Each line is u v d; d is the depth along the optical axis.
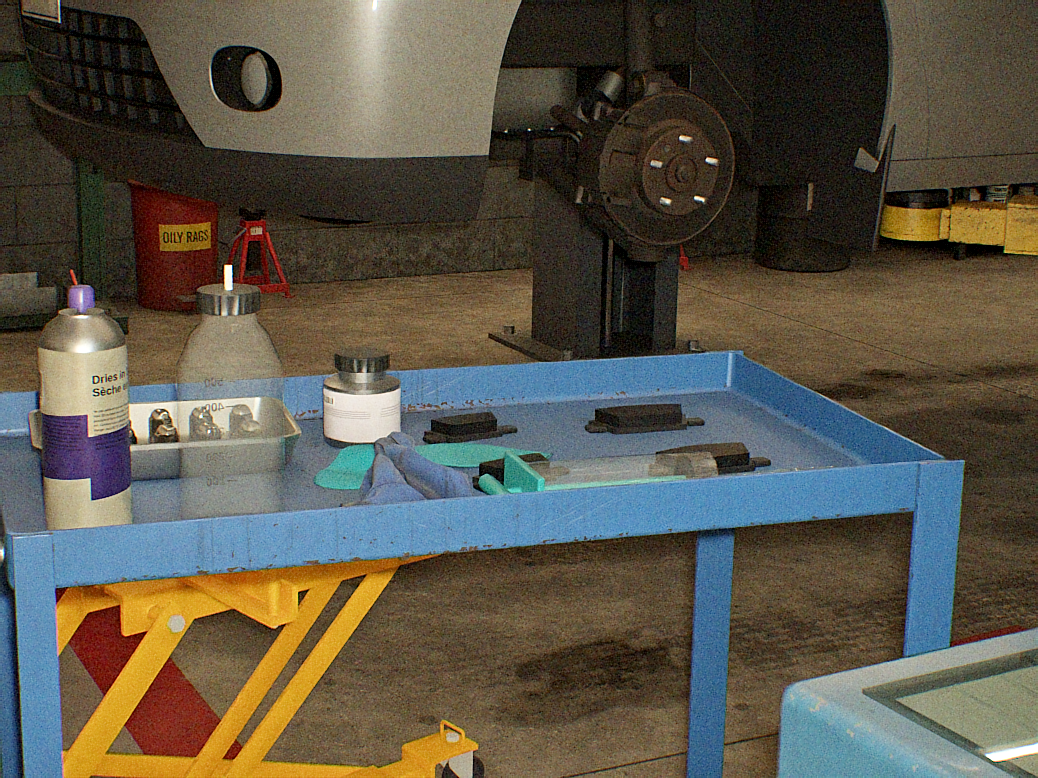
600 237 5.586
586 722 3.070
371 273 6.944
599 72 3.919
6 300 5.863
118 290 6.521
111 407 1.366
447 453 1.650
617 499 1.436
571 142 3.529
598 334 5.660
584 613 3.564
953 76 3.232
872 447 1.643
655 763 2.923
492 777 2.863
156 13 2.941
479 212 7.090
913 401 5.264
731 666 3.319
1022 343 6.059
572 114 3.455
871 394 5.335
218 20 2.852
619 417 1.734
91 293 1.364
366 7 2.765
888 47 3.164
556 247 5.687
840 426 1.697
